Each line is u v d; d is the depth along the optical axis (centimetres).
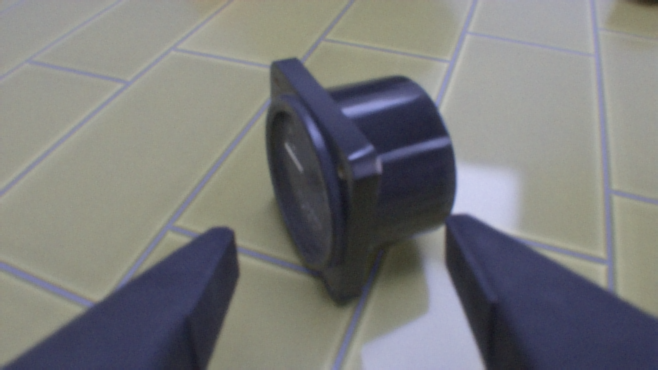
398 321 15.7
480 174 20.7
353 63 27.5
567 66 27.3
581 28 30.8
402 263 17.4
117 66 27.8
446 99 24.8
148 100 25.1
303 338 15.3
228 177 20.8
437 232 18.4
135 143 22.5
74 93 25.8
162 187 20.4
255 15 32.3
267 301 16.3
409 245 18.0
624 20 31.8
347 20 31.6
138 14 32.9
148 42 29.8
